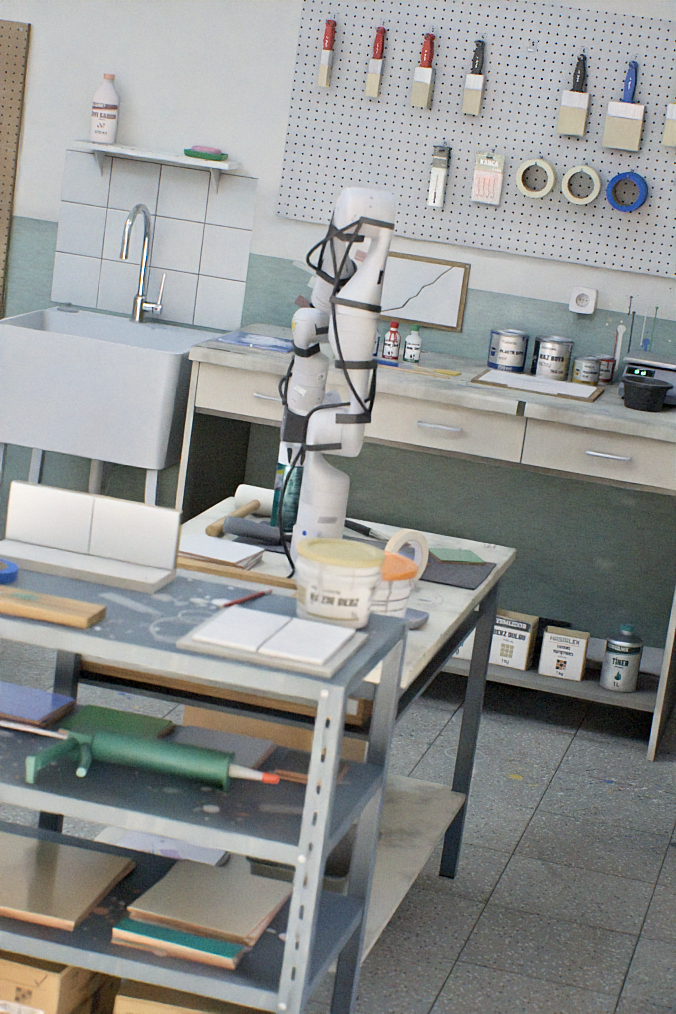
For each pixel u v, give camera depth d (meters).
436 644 4.036
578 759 5.912
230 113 6.572
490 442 5.928
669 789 5.768
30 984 3.567
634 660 6.063
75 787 3.487
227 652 3.363
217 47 6.546
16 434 6.377
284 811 3.505
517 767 5.780
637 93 6.267
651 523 6.492
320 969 3.532
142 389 6.251
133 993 3.587
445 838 4.947
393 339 6.202
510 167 6.388
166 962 3.476
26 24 6.646
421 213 6.473
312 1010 4.214
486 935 4.675
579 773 5.799
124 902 3.680
